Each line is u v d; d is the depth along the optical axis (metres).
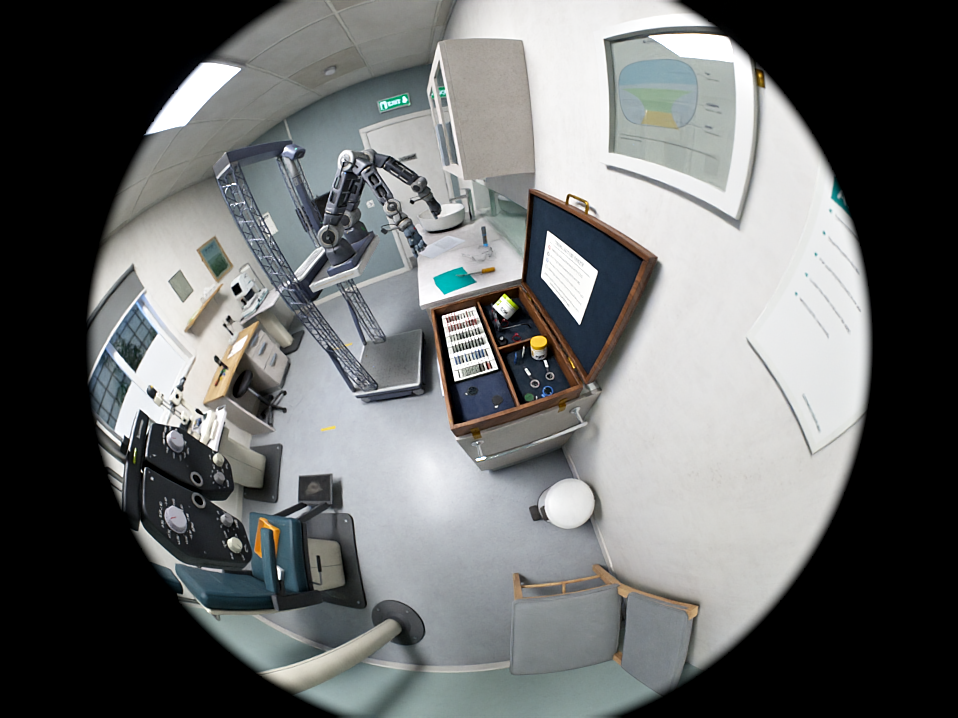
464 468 1.353
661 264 0.358
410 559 0.968
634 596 0.341
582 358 0.706
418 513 1.175
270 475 1.302
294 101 0.851
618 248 0.438
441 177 2.310
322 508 1.036
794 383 0.097
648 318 0.445
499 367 0.858
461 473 1.333
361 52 0.605
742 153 0.082
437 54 0.340
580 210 0.531
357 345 2.264
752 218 0.127
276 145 0.568
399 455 1.452
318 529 1.042
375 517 1.157
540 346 0.798
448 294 1.054
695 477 0.319
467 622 0.665
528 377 0.811
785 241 0.084
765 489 0.119
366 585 0.817
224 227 1.431
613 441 0.716
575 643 0.310
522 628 0.413
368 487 1.301
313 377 2.052
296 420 1.714
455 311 1.081
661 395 0.444
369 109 1.435
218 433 0.761
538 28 0.206
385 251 2.832
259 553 0.487
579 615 0.409
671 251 0.320
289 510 0.928
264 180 1.489
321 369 2.111
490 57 0.346
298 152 0.586
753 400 0.185
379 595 0.776
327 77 0.757
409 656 0.447
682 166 0.205
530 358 0.864
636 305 0.441
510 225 1.210
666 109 0.157
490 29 0.333
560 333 0.819
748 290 0.176
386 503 1.224
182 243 0.795
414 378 1.658
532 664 0.264
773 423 0.137
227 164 0.330
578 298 0.659
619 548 0.680
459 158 0.638
